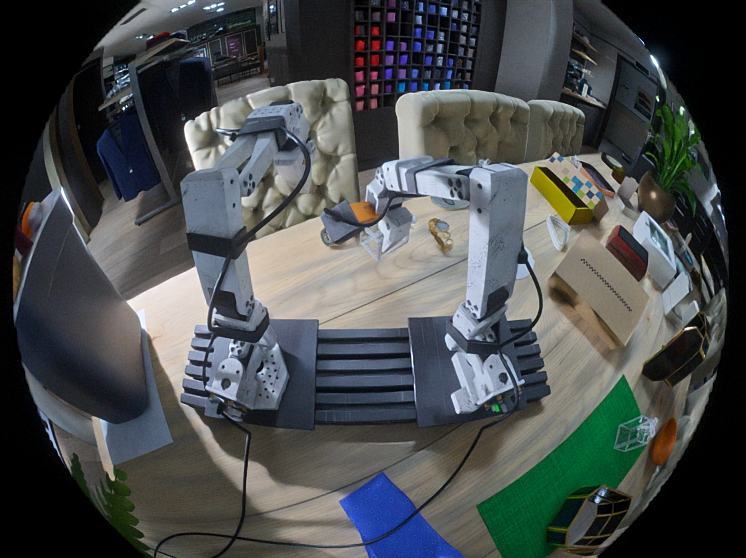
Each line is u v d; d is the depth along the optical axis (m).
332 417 0.313
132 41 1.962
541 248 0.553
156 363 0.371
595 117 2.644
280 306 0.457
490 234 0.201
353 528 0.247
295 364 0.349
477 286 0.238
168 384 0.352
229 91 4.591
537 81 1.453
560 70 1.378
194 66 1.206
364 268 0.508
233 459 0.296
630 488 0.183
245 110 0.592
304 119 0.303
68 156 1.099
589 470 0.254
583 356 0.390
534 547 0.185
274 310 0.451
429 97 0.566
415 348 0.367
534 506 0.240
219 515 0.232
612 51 1.603
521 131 0.744
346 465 0.307
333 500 0.273
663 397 0.289
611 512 0.165
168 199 1.971
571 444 0.294
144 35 2.147
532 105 0.784
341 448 0.322
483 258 0.217
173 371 0.368
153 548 0.117
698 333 0.179
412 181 0.264
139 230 1.734
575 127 0.909
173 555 0.134
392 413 0.318
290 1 0.949
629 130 3.185
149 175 1.625
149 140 1.357
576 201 0.661
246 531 0.224
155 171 1.633
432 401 0.321
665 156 0.510
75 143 1.223
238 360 0.284
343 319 0.445
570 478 0.255
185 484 0.252
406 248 0.539
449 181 0.219
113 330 0.280
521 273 0.503
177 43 1.139
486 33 1.372
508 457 0.302
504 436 0.323
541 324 0.436
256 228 0.206
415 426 0.342
